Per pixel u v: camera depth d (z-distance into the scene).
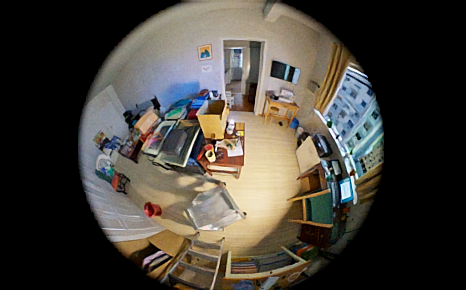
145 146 0.936
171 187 1.327
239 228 0.966
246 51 1.858
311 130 1.534
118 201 0.471
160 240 0.441
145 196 1.112
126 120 2.167
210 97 1.903
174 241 0.565
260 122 2.308
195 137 1.116
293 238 0.686
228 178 1.469
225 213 0.566
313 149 1.085
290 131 2.122
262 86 1.741
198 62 1.318
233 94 3.478
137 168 1.478
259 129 2.145
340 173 0.585
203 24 0.465
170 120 1.283
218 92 2.026
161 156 0.948
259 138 1.973
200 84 1.829
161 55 0.896
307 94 1.461
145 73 1.154
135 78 1.118
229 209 0.585
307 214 0.625
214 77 1.677
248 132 2.085
